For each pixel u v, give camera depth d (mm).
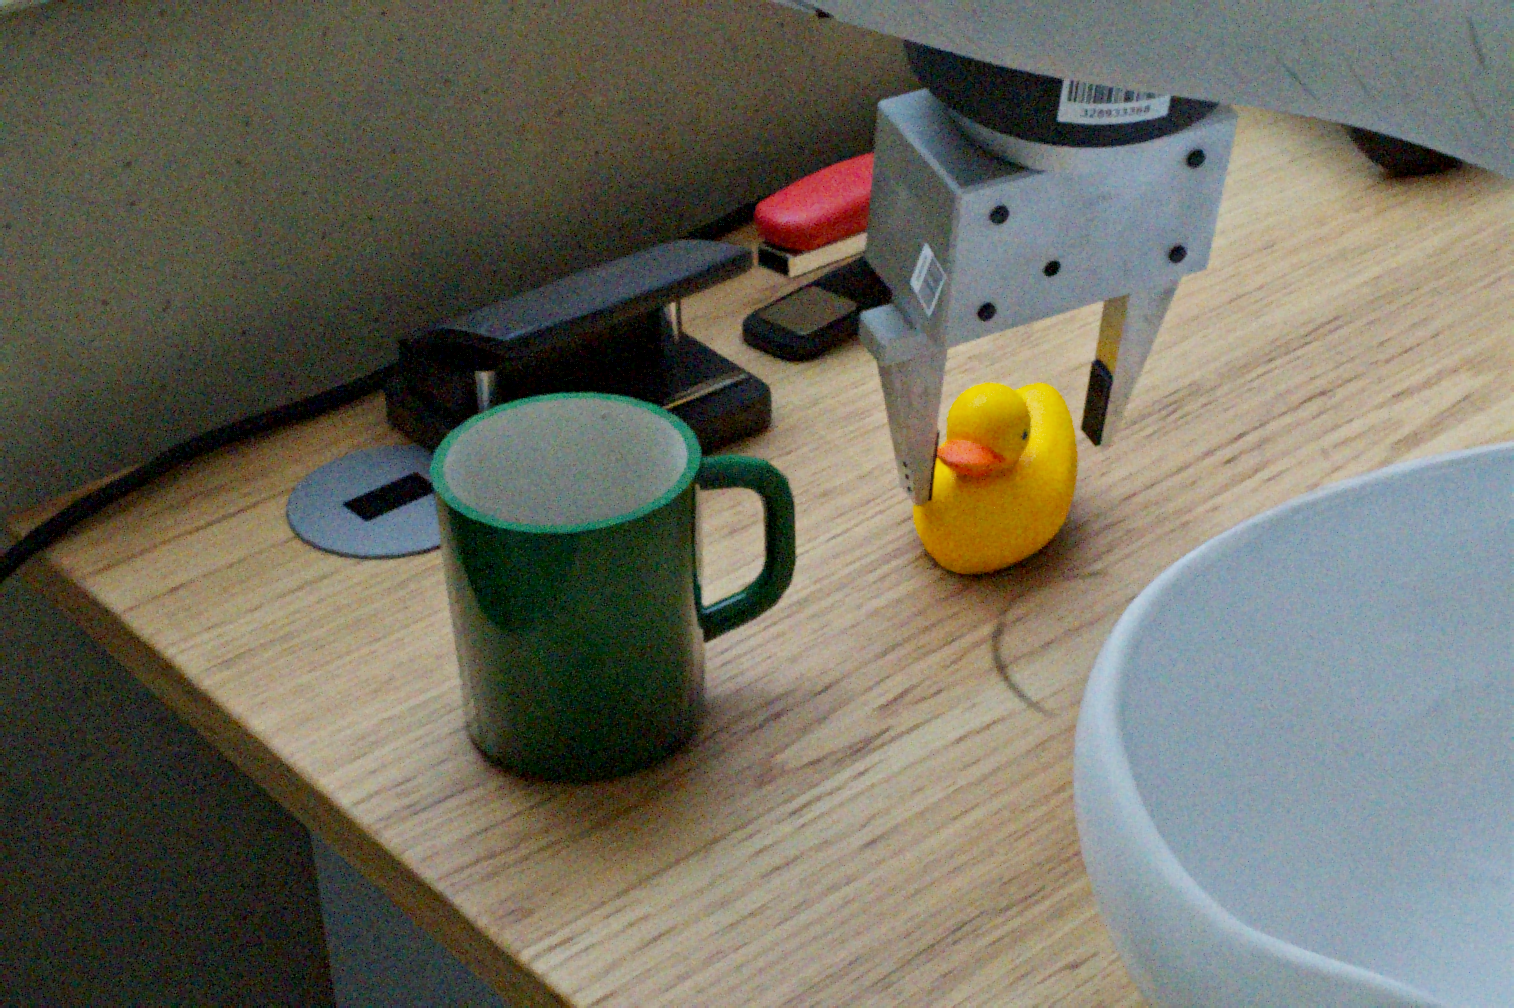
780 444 996
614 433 843
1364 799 763
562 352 996
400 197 1070
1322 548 774
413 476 980
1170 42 548
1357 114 538
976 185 790
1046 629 890
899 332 845
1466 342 1047
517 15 1073
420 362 989
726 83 1162
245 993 1188
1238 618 761
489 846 802
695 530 808
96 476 1027
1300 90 541
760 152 1192
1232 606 759
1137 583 911
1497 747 778
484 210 1101
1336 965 576
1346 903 735
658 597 799
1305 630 774
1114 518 946
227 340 1042
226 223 1021
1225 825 736
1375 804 763
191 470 993
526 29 1079
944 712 852
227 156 1009
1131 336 901
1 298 969
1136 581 912
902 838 800
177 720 1101
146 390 1027
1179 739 739
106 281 996
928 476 901
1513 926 728
